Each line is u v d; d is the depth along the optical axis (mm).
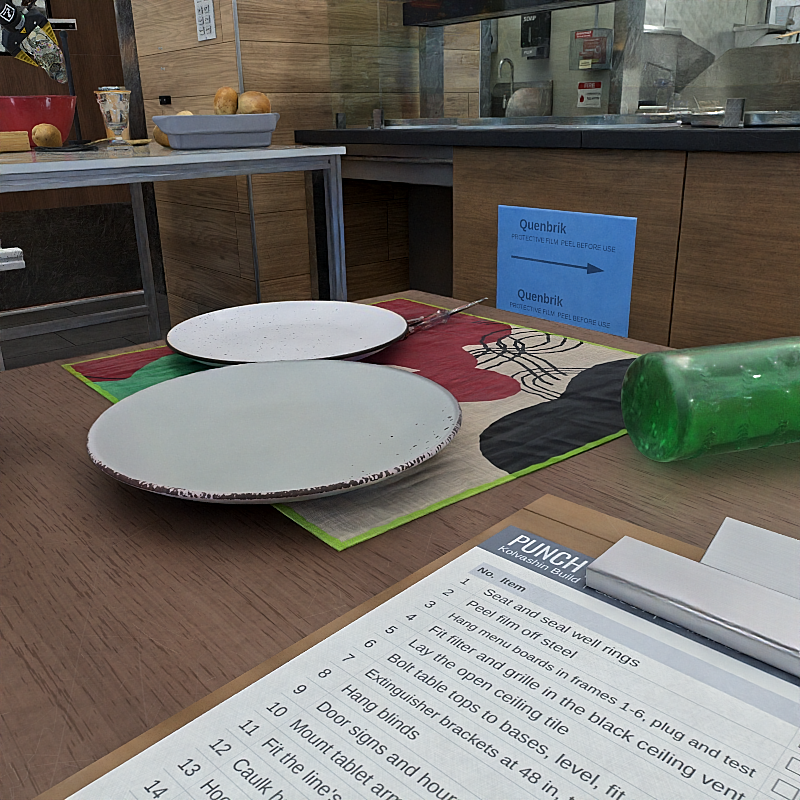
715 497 402
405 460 408
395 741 245
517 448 463
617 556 326
